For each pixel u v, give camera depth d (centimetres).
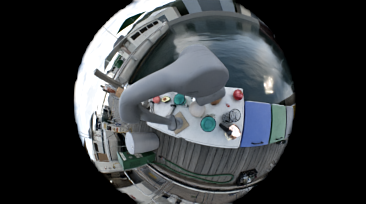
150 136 129.5
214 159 92.1
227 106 48.1
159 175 110.1
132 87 9.3
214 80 7.3
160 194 61.7
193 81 7.2
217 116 49.0
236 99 42.9
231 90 50.2
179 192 70.5
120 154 66.6
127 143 90.8
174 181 94.1
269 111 34.2
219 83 8.1
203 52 7.1
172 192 73.3
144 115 22.3
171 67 8.5
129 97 9.5
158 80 8.8
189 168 100.3
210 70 6.1
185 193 65.5
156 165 113.7
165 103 71.6
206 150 104.9
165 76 8.5
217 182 62.0
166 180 96.3
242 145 40.0
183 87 8.2
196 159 104.3
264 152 43.9
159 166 113.6
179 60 8.3
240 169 58.1
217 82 7.8
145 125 179.3
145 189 62.2
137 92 9.2
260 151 52.1
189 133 52.9
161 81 8.8
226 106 48.5
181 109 62.5
